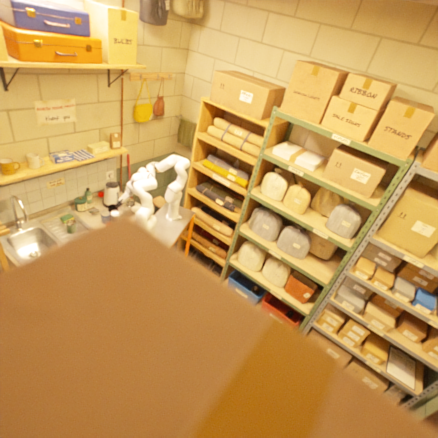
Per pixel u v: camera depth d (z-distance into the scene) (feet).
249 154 8.280
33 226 7.584
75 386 0.408
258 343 0.523
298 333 0.558
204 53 9.061
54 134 7.222
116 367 0.440
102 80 7.534
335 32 6.815
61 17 5.330
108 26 6.082
